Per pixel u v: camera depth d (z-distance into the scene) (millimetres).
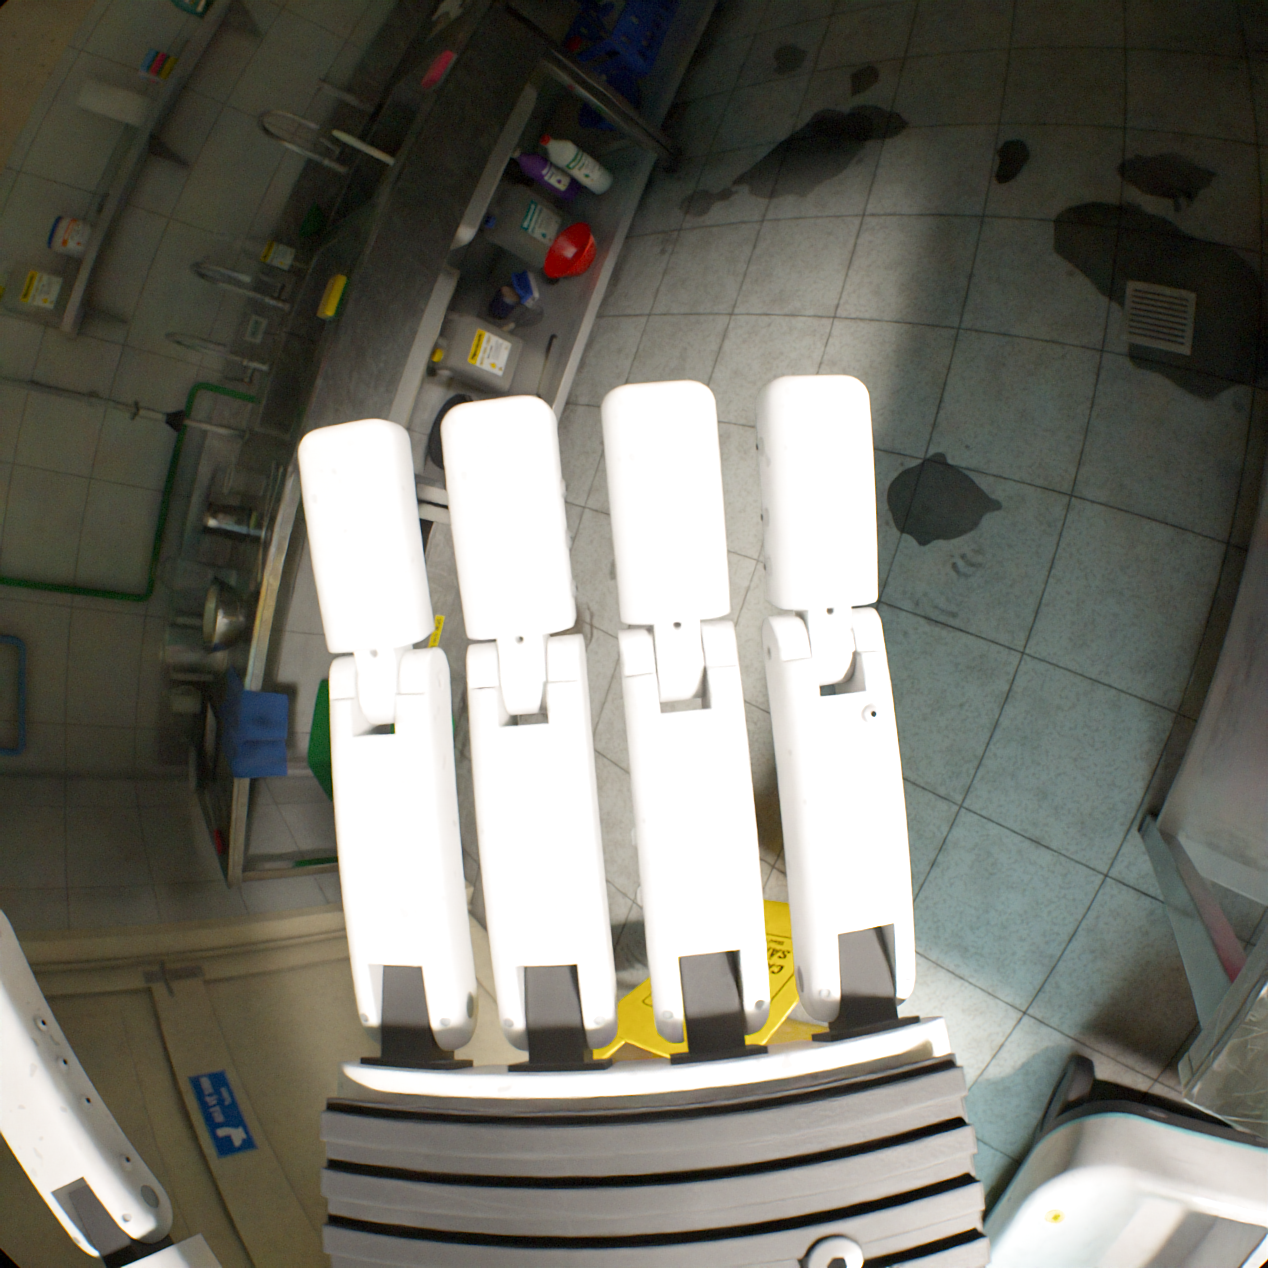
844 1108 50
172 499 1542
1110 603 869
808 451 70
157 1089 835
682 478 71
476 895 1899
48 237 931
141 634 1582
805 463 71
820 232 1299
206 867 1456
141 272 1231
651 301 1648
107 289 1179
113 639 1515
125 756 1624
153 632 1611
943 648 1064
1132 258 828
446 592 1721
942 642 1067
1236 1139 430
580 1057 64
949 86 1064
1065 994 818
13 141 789
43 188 917
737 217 1470
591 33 1641
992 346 1026
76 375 1205
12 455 1134
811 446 70
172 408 1451
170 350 1384
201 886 1376
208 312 1423
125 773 1634
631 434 69
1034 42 904
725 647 77
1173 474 799
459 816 1991
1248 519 708
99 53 829
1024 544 978
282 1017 1198
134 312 1263
